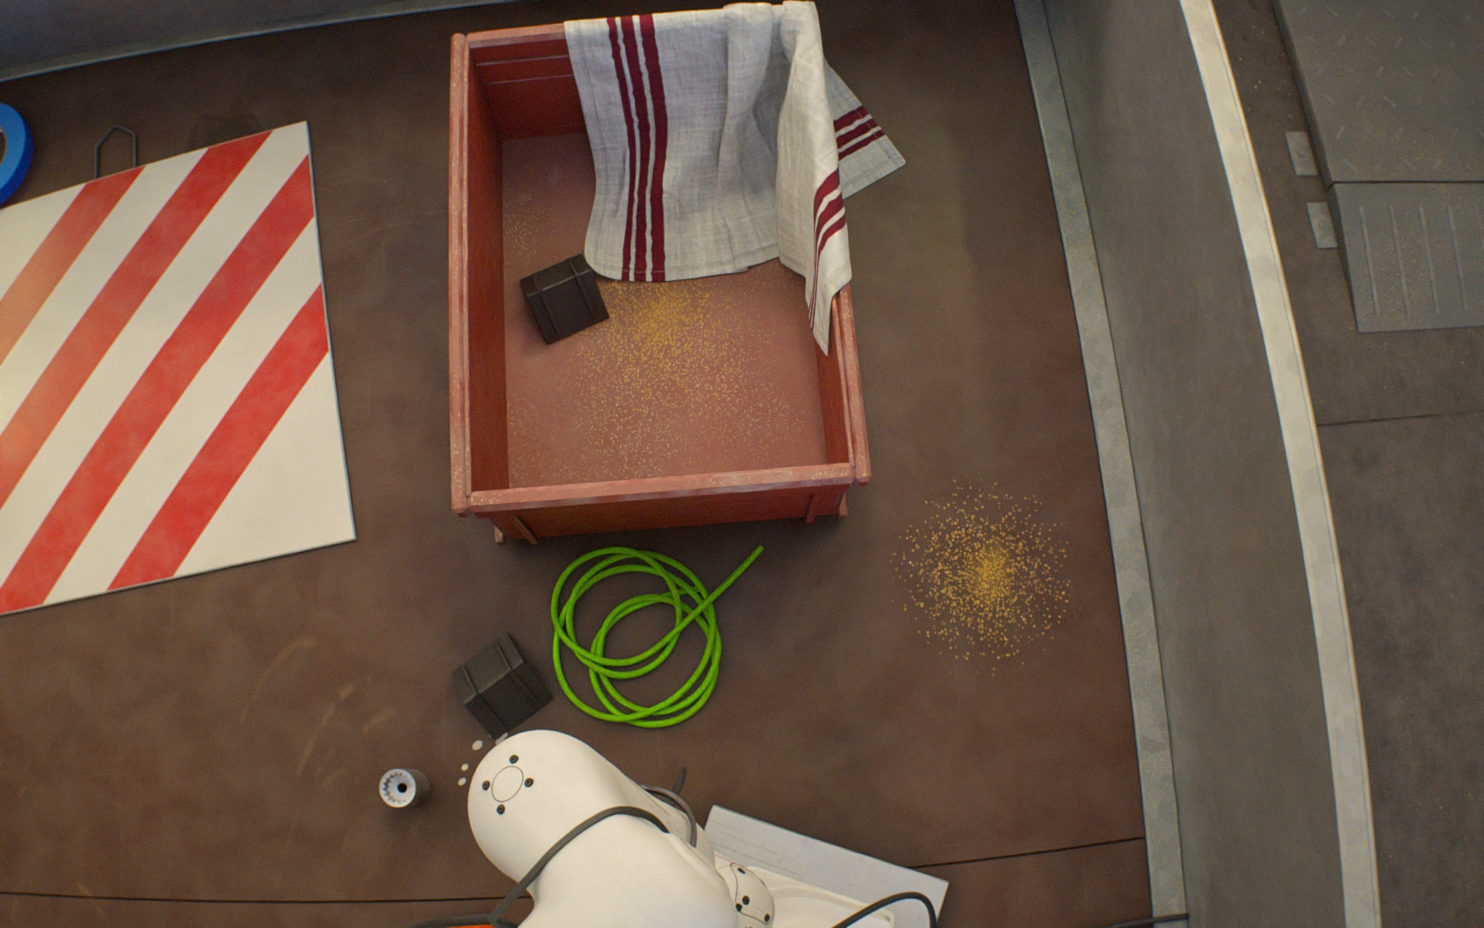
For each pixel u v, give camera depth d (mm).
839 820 957
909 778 965
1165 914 927
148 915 936
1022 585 1005
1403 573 1660
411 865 950
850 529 1019
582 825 543
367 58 1145
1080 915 933
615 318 1058
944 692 983
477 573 1012
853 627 998
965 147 1111
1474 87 1835
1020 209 1094
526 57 982
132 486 1031
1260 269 758
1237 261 779
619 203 1076
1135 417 1014
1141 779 959
